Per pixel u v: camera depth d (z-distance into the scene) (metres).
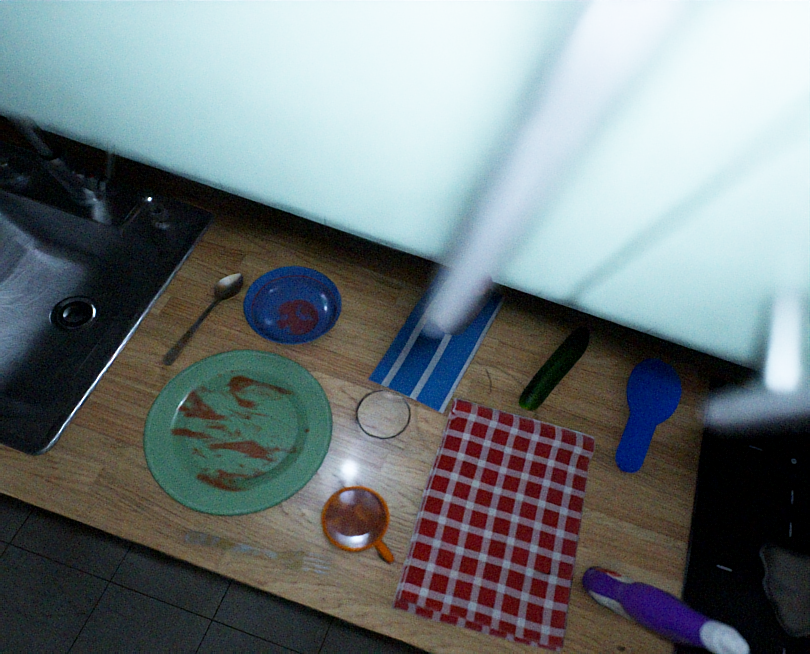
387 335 0.741
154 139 0.168
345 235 0.806
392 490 0.652
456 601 0.601
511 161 0.068
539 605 0.609
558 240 0.144
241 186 0.179
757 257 0.123
